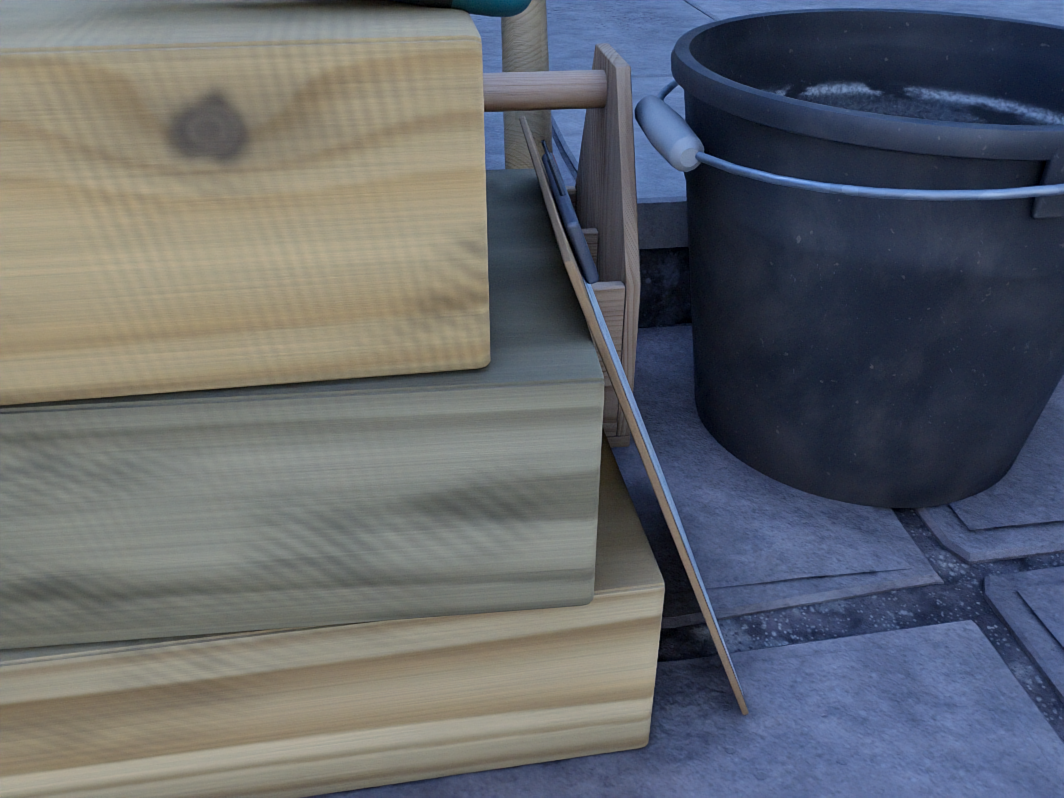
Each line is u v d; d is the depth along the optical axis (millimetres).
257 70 228
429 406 283
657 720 419
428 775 388
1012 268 437
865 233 443
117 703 335
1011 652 462
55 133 229
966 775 397
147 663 328
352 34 232
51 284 249
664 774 394
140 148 234
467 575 323
